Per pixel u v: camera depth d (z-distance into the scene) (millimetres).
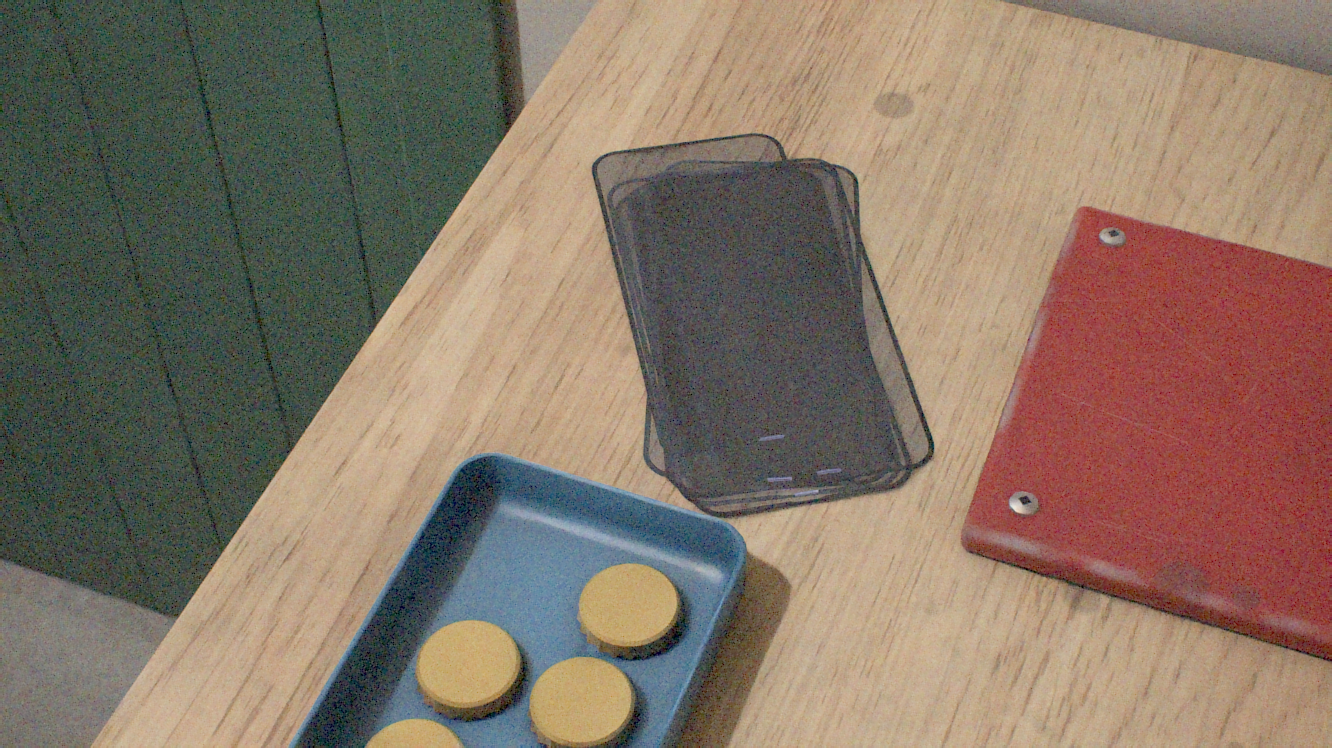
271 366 1273
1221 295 602
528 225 640
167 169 1154
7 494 1548
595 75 694
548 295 618
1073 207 647
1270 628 521
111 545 1545
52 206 1228
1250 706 514
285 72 1051
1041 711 513
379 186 1092
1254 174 658
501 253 631
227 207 1160
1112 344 588
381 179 1087
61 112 1152
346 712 505
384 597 512
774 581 542
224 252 1195
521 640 524
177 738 507
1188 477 552
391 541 551
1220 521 541
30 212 1242
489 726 506
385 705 510
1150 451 559
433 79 870
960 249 633
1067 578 538
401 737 496
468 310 613
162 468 1423
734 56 701
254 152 1112
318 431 579
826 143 669
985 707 514
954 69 696
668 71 695
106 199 1200
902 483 564
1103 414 568
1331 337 590
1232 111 681
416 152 911
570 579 538
